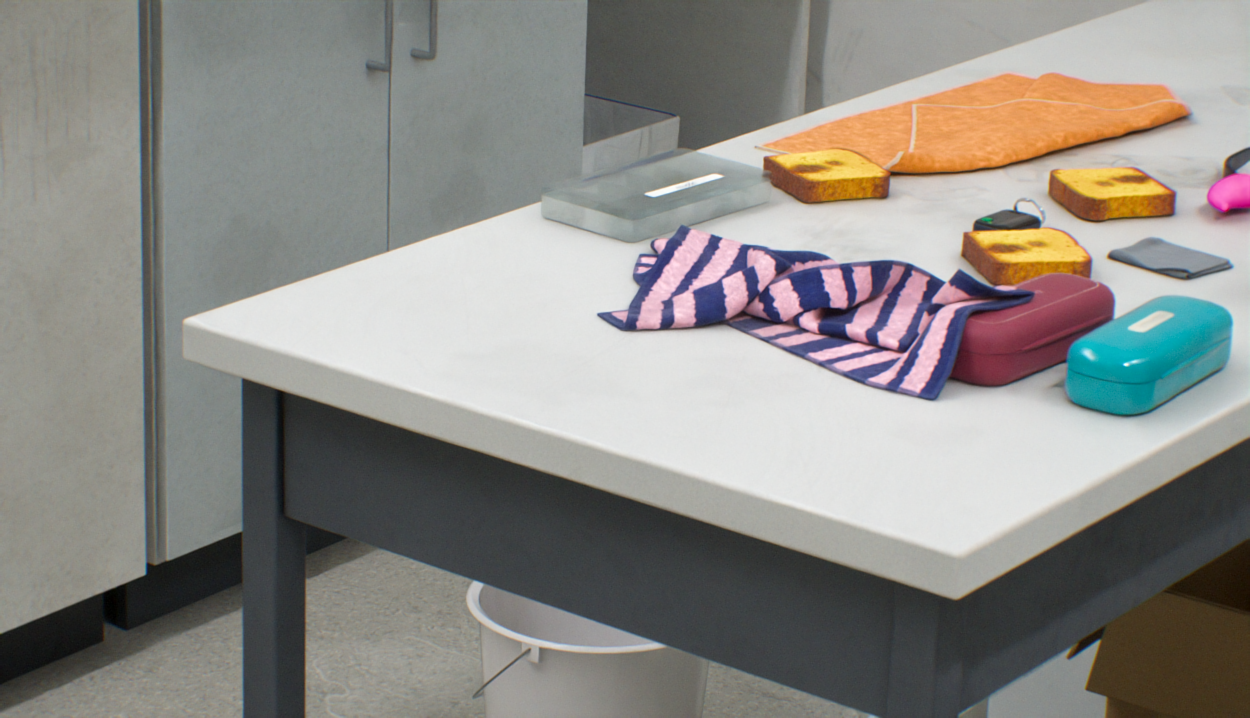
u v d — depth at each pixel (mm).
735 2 5008
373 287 2511
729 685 4038
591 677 3497
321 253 4156
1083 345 2306
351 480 2413
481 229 2660
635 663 3498
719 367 2366
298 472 2445
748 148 2913
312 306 2464
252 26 3964
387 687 4000
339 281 2522
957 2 4864
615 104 5031
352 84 4132
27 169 3722
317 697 3967
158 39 3851
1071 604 2275
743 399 2305
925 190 2808
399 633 4150
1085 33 3361
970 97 3092
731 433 2241
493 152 4388
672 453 2202
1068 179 2781
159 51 3855
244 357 2397
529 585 2331
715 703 3989
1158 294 2560
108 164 3822
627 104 5018
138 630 4132
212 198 3975
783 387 2331
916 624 2126
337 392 2348
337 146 4135
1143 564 2351
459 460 2344
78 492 3902
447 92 4284
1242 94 3149
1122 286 2576
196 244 3970
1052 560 2238
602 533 2279
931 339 2346
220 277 4017
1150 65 3244
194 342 2425
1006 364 2339
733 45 5029
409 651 4100
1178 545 2390
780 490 2145
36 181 3738
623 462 2203
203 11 3892
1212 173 2887
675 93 5117
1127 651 3250
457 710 3946
